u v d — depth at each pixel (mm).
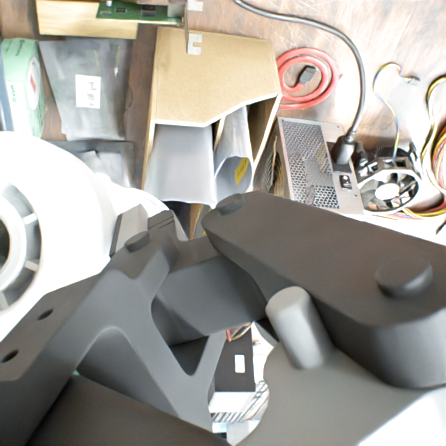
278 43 565
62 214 120
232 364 1074
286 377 54
